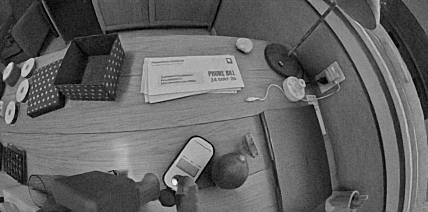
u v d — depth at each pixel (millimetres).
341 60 347
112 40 292
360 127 290
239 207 261
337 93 377
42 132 201
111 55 259
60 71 213
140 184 126
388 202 116
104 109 282
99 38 274
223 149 313
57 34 1025
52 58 281
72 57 255
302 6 451
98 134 256
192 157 269
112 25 1101
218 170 238
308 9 428
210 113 341
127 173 242
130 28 1293
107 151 248
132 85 323
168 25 1405
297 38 520
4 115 135
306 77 492
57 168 186
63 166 195
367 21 136
